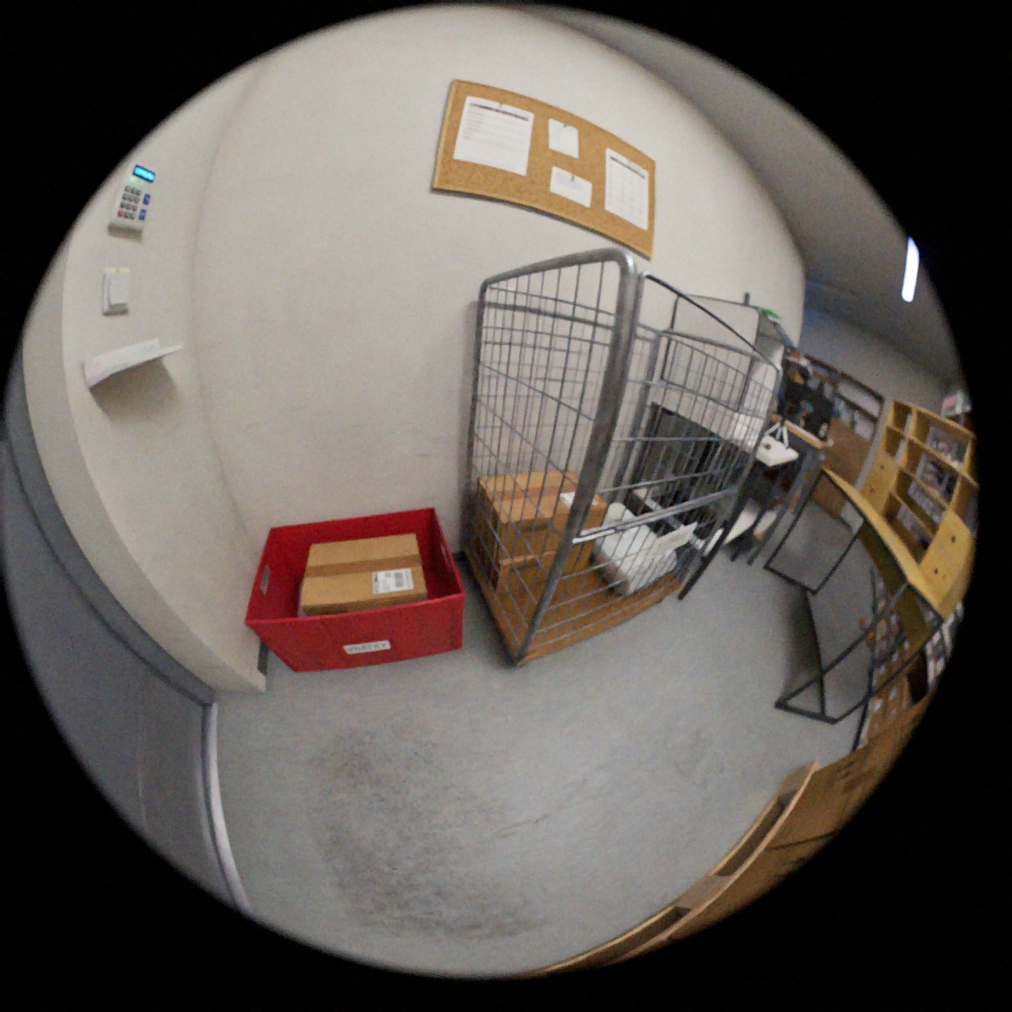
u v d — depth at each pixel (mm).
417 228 499
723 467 1736
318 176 309
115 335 130
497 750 562
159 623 302
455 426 856
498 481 911
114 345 136
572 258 296
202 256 290
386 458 831
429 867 230
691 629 896
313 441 716
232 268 363
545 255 634
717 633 859
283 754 416
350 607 674
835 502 1758
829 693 374
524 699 704
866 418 1199
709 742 478
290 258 426
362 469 821
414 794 424
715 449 1414
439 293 623
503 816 387
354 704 623
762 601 967
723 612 949
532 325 754
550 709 674
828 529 1584
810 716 345
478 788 459
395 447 823
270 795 285
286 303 490
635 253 685
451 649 828
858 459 1353
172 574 338
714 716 556
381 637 671
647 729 580
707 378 807
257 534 783
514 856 275
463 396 812
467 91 210
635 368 961
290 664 624
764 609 921
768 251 759
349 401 699
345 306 558
